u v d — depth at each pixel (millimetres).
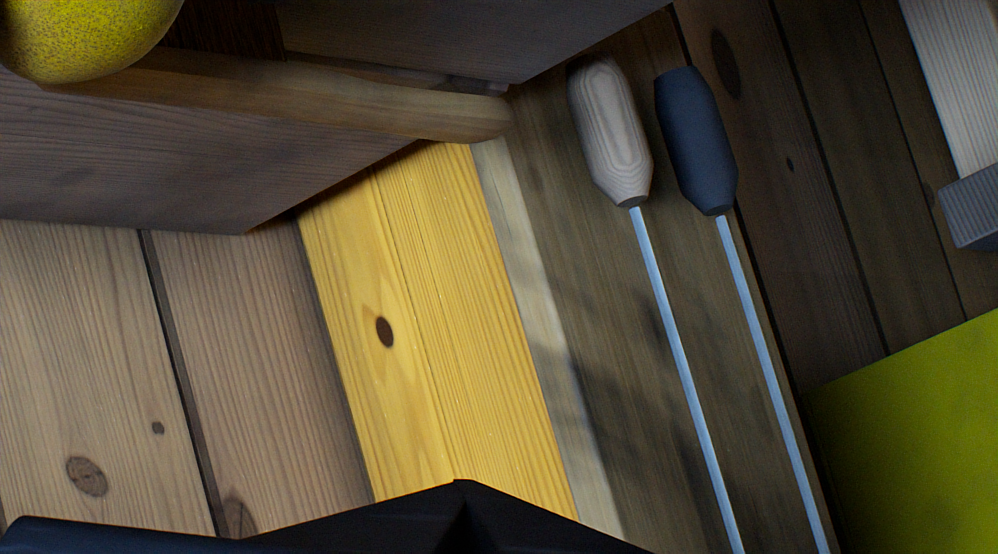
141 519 1309
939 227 2054
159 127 1246
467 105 1202
